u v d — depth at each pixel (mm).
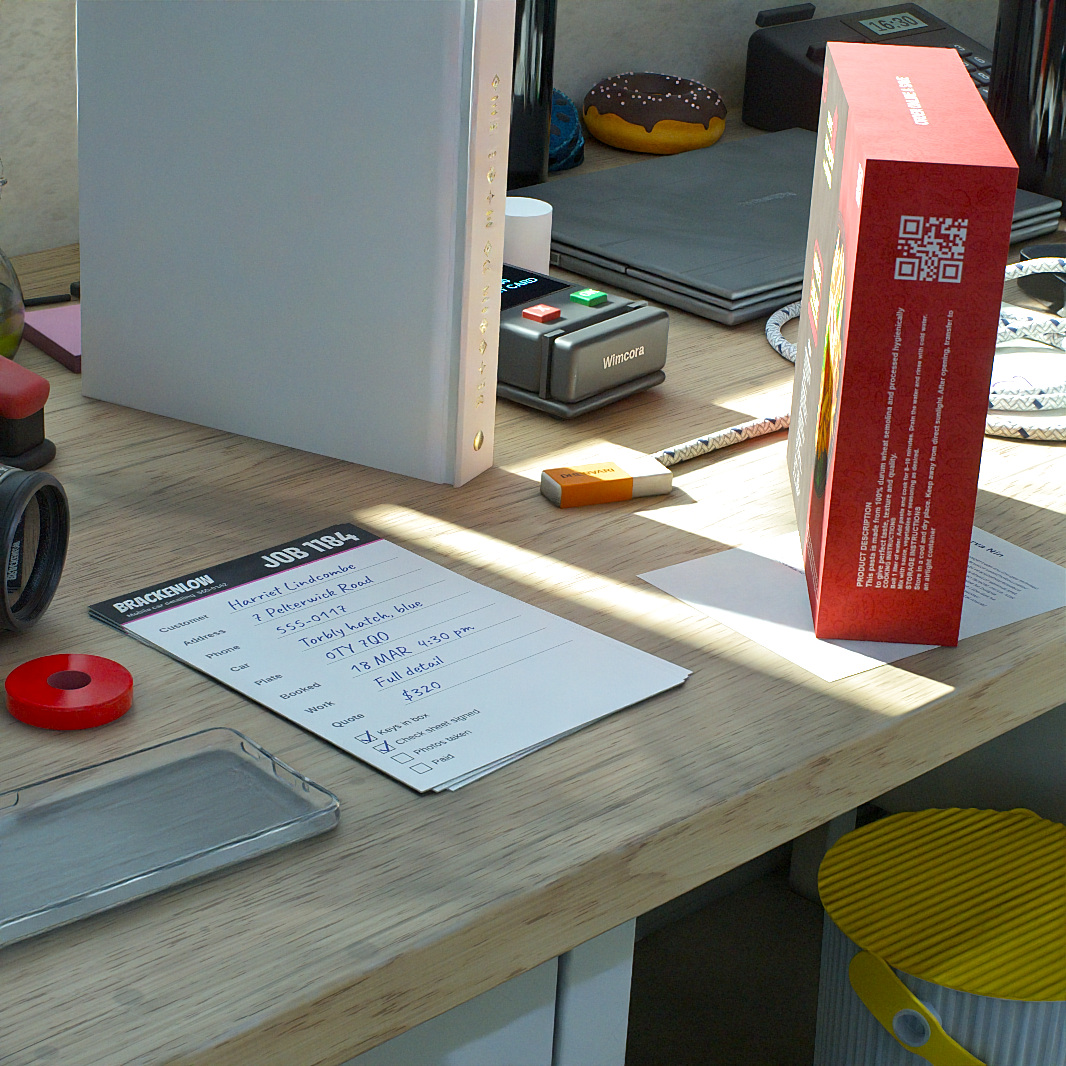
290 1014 855
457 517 1236
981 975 1797
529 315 1365
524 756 1019
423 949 894
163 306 1315
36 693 1025
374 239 1244
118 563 1167
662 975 2239
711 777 1012
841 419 1092
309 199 1254
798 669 1104
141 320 1325
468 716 1043
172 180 1287
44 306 1487
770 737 1045
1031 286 1594
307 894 917
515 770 1009
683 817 983
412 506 1245
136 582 1150
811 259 1255
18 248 1598
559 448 1325
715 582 1181
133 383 1340
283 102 1243
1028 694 1138
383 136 1223
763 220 1637
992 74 1753
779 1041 2157
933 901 1885
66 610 1120
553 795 992
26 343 1428
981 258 1063
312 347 1281
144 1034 834
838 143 1161
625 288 1561
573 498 1252
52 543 1107
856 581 1120
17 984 857
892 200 1055
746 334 1506
